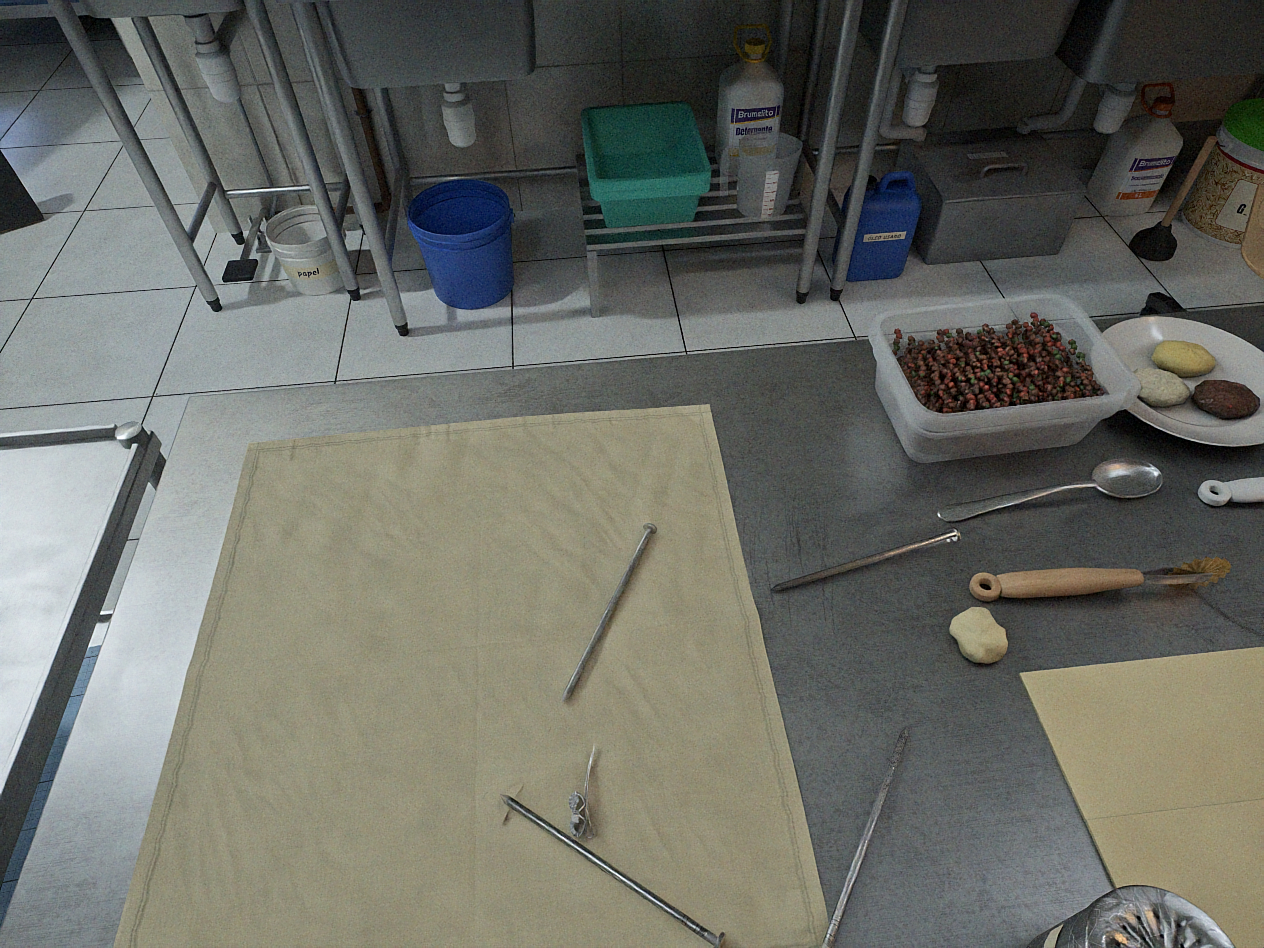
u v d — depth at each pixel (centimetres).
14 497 74.5
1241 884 48.3
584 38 218.2
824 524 66.1
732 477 69.5
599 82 227.5
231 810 52.1
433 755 54.2
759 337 214.4
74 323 222.6
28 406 201.9
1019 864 49.4
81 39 170.2
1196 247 236.9
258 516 67.5
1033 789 52.2
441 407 75.5
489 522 66.7
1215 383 72.6
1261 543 64.2
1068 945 40.1
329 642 59.8
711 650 58.8
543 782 52.5
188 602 62.3
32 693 62.0
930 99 206.9
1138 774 52.5
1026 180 223.2
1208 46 181.9
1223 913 47.3
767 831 50.8
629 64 224.6
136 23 197.1
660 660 58.4
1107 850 49.6
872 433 72.5
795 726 55.2
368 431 73.5
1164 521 65.7
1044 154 231.9
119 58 332.0
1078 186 220.8
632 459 70.9
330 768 53.8
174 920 48.1
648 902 48.3
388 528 66.4
